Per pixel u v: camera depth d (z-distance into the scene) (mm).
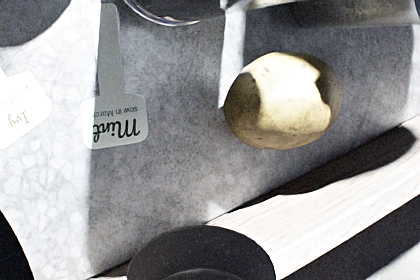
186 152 412
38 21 352
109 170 384
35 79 354
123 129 386
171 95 403
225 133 427
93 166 378
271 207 421
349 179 430
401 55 516
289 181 461
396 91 516
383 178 412
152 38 392
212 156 423
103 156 381
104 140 380
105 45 375
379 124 508
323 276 622
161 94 399
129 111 388
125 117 386
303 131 382
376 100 503
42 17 353
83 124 372
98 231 383
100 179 381
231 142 430
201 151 418
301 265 359
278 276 350
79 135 372
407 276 696
